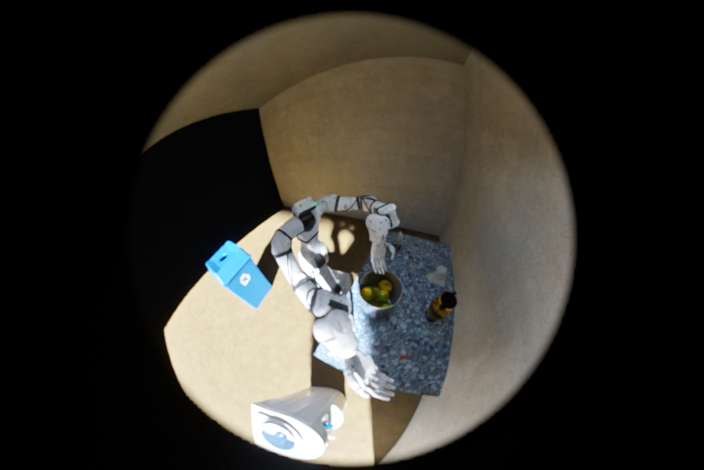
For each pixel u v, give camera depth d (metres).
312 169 2.709
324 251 1.029
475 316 0.639
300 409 0.293
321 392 0.631
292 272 0.599
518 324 0.227
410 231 2.562
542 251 0.197
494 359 0.255
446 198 1.894
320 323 0.304
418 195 2.115
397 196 2.312
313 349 1.131
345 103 1.567
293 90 1.563
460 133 1.176
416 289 0.847
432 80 0.827
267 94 1.484
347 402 0.677
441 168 1.654
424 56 0.541
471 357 0.445
